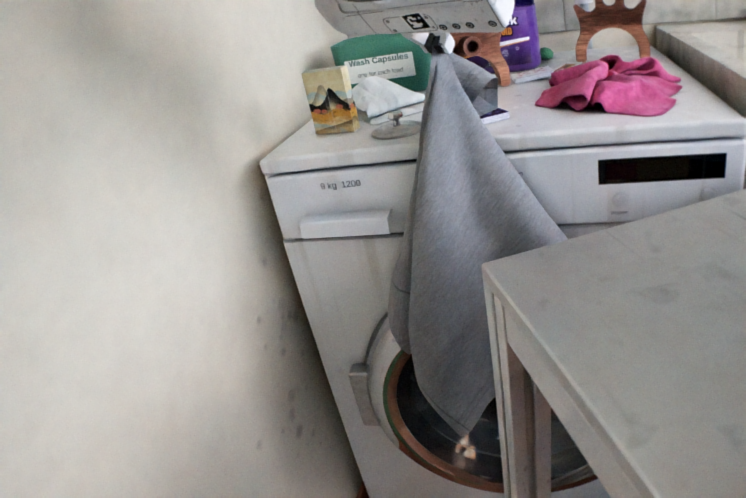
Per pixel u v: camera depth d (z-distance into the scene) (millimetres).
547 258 421
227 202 714
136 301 539
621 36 1042
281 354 835
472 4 456
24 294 407
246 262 753
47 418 417
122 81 526
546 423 478
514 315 378
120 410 503
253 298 766
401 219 695
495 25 472
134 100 544
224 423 674
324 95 732
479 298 647
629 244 415
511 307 380
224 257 701
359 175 678
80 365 460
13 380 389
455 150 595
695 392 268
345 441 1060
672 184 585
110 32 507
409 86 903
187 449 597
